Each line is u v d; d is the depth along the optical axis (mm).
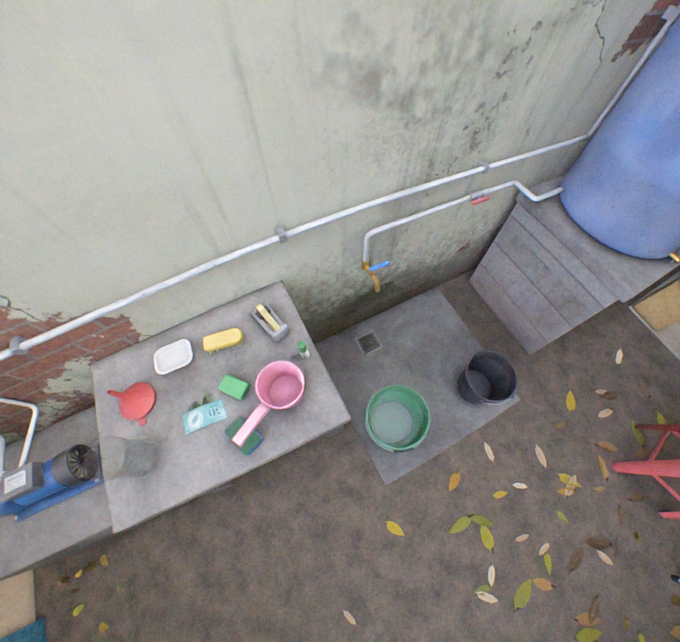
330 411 823
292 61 490
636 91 790
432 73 630
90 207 526
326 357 1630
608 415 1460
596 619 1058
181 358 892
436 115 741
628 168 849
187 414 812
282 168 674
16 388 805
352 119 647
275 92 523
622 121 840
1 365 709
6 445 1015
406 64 587
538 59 718
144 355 898
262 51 456
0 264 516
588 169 994
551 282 1284
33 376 803
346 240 1032
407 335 1691
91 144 445
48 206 484
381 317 1745
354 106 621
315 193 789
